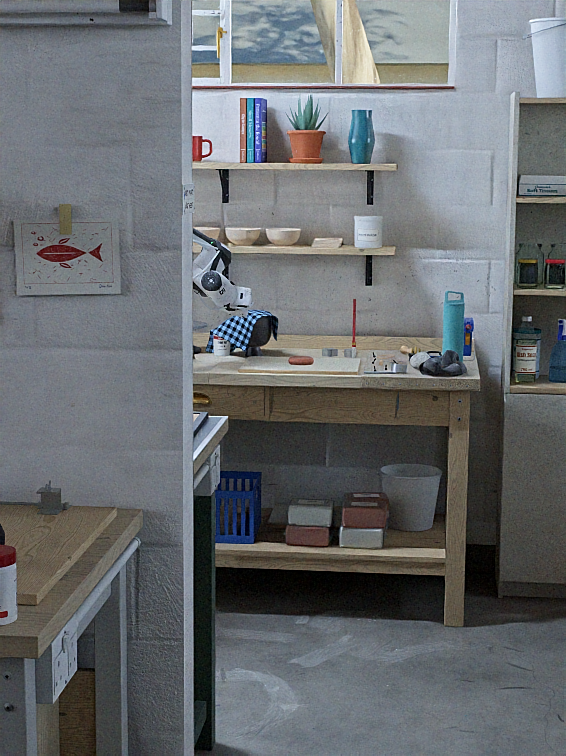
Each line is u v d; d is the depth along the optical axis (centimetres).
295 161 503.2
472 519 533.8
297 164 498.1
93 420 281.4
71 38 270.2
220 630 470.8
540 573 501.9
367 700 411.8
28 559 240.7
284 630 471.2
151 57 268.8
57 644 221.7
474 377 461.0
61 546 248.7
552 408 492.1
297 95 515.5
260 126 499.4
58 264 276.5
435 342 520.9
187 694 294.1
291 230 506.2
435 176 514.5
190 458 290.6
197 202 525.9
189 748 298.3
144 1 258.7
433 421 467.5
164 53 268.4
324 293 526.1
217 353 505.9
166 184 272.5
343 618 483.7
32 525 262.6
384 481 506.7
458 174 513.4
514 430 494.8
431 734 388.2
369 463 534.2
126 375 279.2
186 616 290.5
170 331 276.9
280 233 506.0
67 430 282.4
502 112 508.4
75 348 279.9
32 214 276.1
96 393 280.4
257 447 538.1
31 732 216.9
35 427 283.1
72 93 271.5
